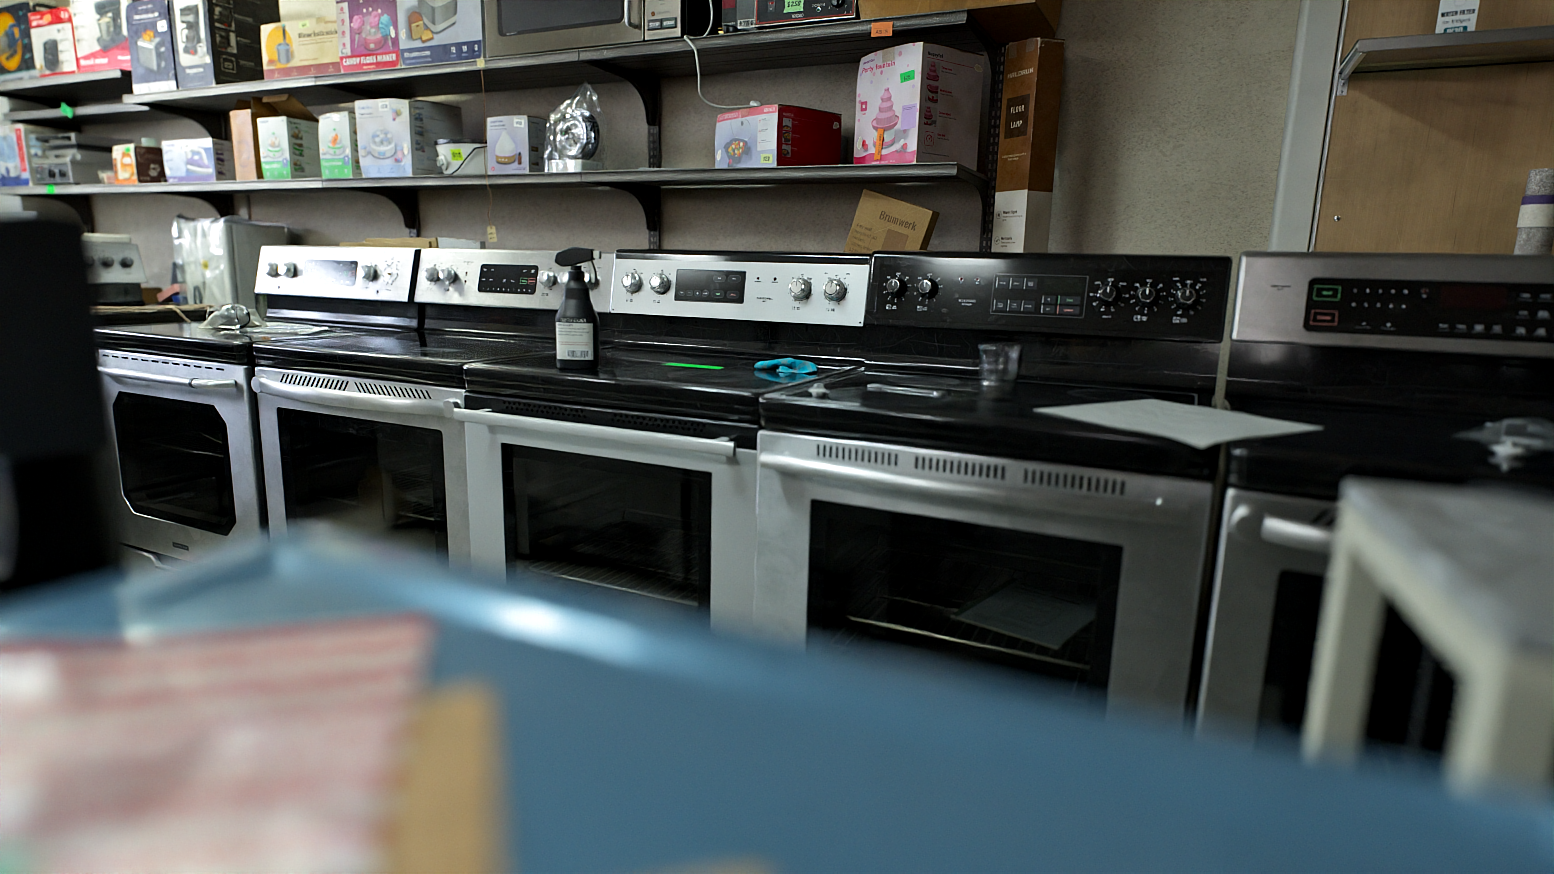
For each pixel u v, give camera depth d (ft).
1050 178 7.667
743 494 5.481
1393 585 1.832
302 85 10.641
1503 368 5.007
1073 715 1.056
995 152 8.573
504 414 6.013
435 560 1.545
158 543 8.586
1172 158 7.978
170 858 0.794
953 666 5.682
